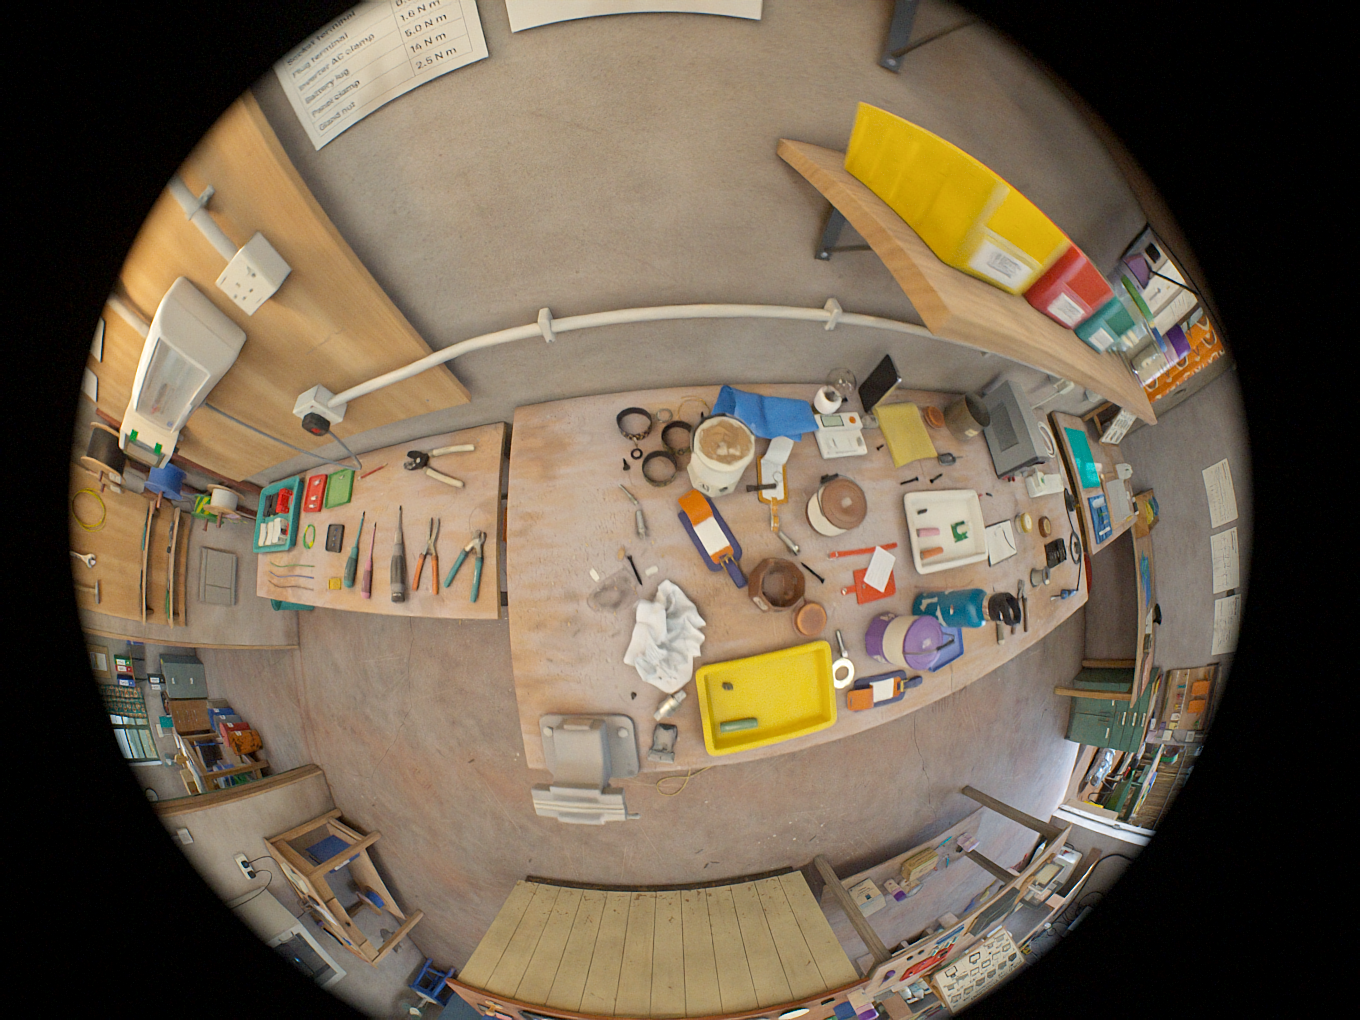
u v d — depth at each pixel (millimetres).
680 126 183
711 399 658
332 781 1001
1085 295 84
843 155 178
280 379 310
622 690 518
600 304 436
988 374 563
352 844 728
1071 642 1132
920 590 546
